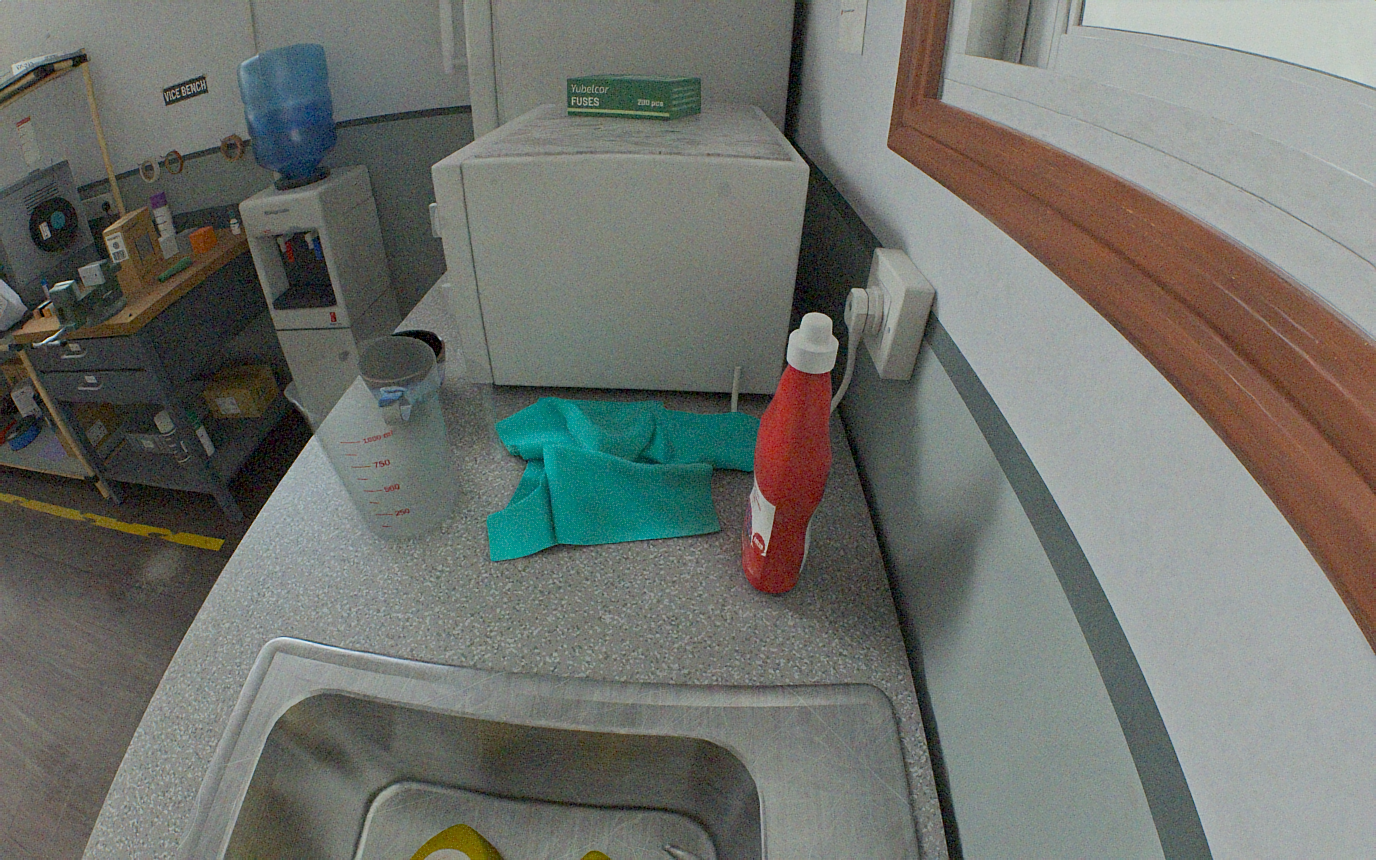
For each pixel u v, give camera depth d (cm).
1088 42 25.0
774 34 83.3
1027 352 28.6
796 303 85.3
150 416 169.3
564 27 83.2
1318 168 9.6
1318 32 10.4
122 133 139.5
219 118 142.8
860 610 42.9
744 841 33.4
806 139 87.4
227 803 26.6
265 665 35.4
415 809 42.5
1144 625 17.9
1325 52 10.4
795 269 54.1
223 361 206.9
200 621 37.7
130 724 98.8
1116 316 18.8
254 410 177.8
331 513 48.9
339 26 129.5
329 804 36.5
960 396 36.9
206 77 132.8
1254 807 10.2
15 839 61.4
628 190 49.6
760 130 60.6
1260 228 12.5
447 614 41.5
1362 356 8.3
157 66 126.8
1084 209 20.6
